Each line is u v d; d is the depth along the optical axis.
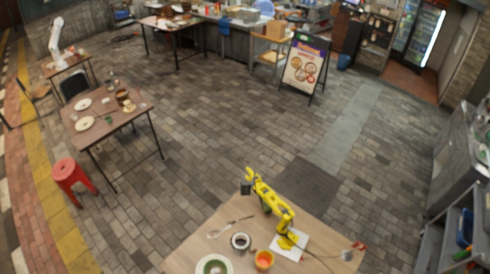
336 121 2.951
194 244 1.038
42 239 1.524
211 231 1.089
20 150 2.296
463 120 1.758
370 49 3.823
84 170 2.181
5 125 2.458
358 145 2.630
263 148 2.551
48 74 2.363
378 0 3.183
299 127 2.837
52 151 2.339
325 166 2.379
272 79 3.687
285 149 2.550
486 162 1.284
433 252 1.446
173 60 4.147
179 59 4.180
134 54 4.412
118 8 5.527
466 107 1.843
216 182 2.197
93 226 1.729
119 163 2.293
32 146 2.367
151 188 2.097
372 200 2.056
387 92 3.639
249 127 2.800
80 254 1.515
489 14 2.011
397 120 3.046
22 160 2.177
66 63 2.577
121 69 3.909
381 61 3.884
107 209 1.876
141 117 2.877
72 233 1.641
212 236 1.075
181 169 2.292
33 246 1.448
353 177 2.273
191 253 1.003
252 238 1.078
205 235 1.078
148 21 3.752
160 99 3.187
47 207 1.781
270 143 2.612
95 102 1.880
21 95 3.331
